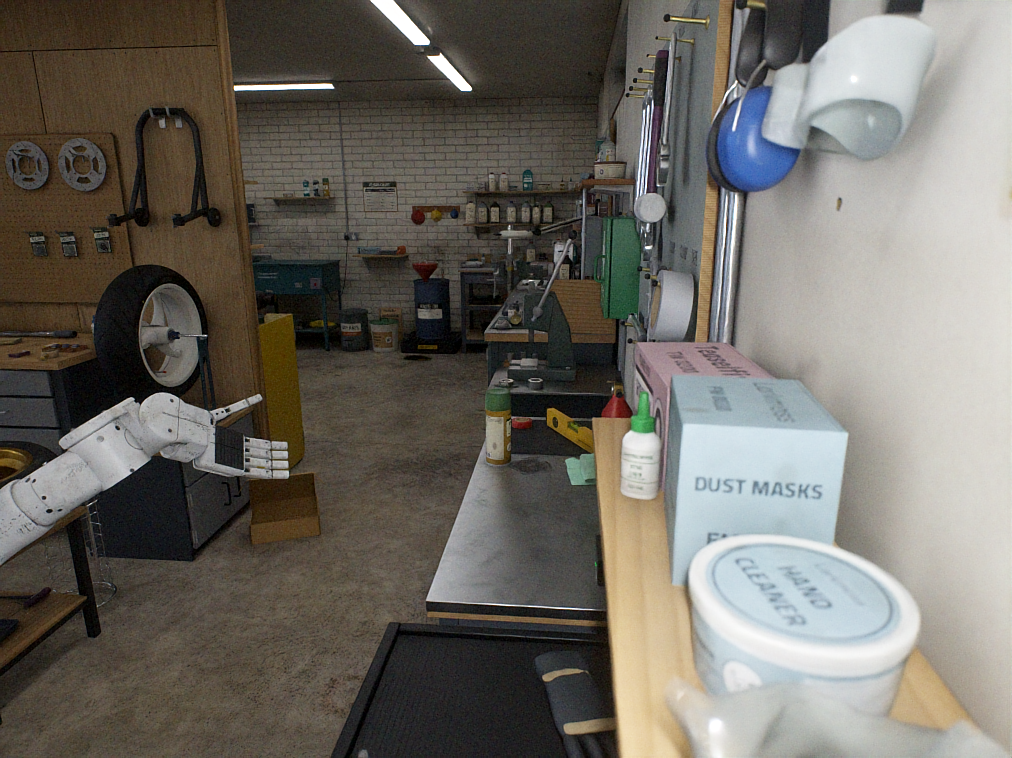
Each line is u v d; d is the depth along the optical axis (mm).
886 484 475
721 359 737
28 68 3024
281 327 3638
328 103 6853
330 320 7460
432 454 4059
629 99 2799
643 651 424
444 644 1002
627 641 434
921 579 426
